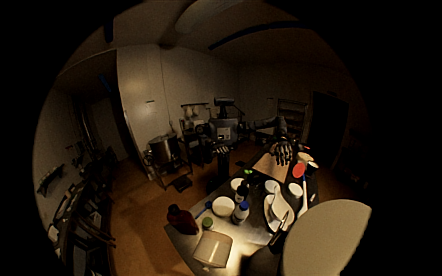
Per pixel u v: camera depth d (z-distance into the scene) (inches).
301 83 46.03
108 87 54.54
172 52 42.89
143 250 29.94
